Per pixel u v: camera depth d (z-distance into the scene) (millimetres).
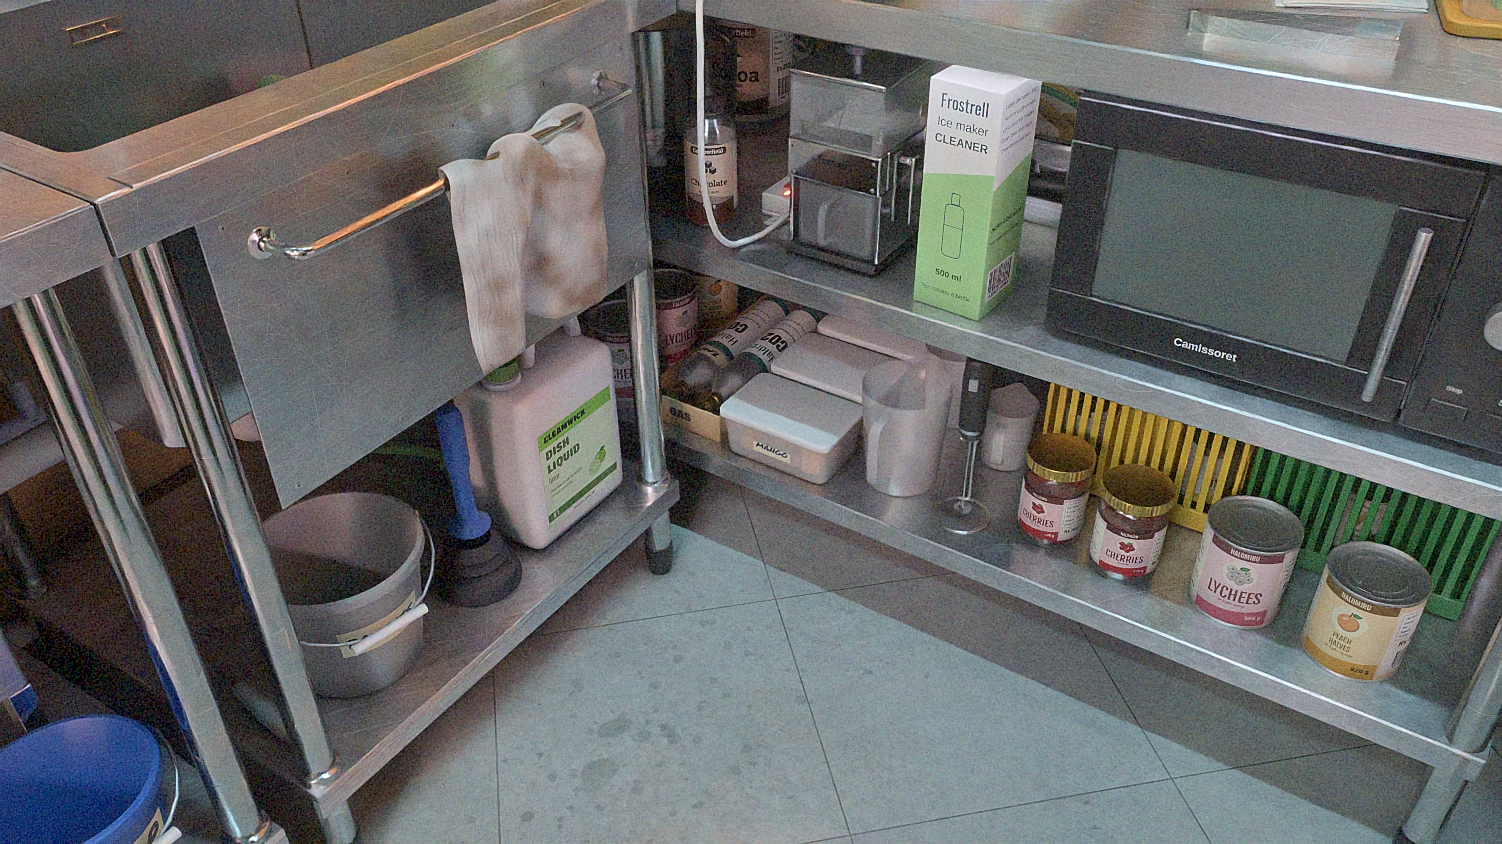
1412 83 993
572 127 1183
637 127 1352
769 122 1849
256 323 1007
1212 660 1388
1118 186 1209
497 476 1535
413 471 1730
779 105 1850
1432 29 1098
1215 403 1227
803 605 1724
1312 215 1120
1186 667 1620
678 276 1887
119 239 875
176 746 1541
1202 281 1210
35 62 1272
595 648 1663
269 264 999
